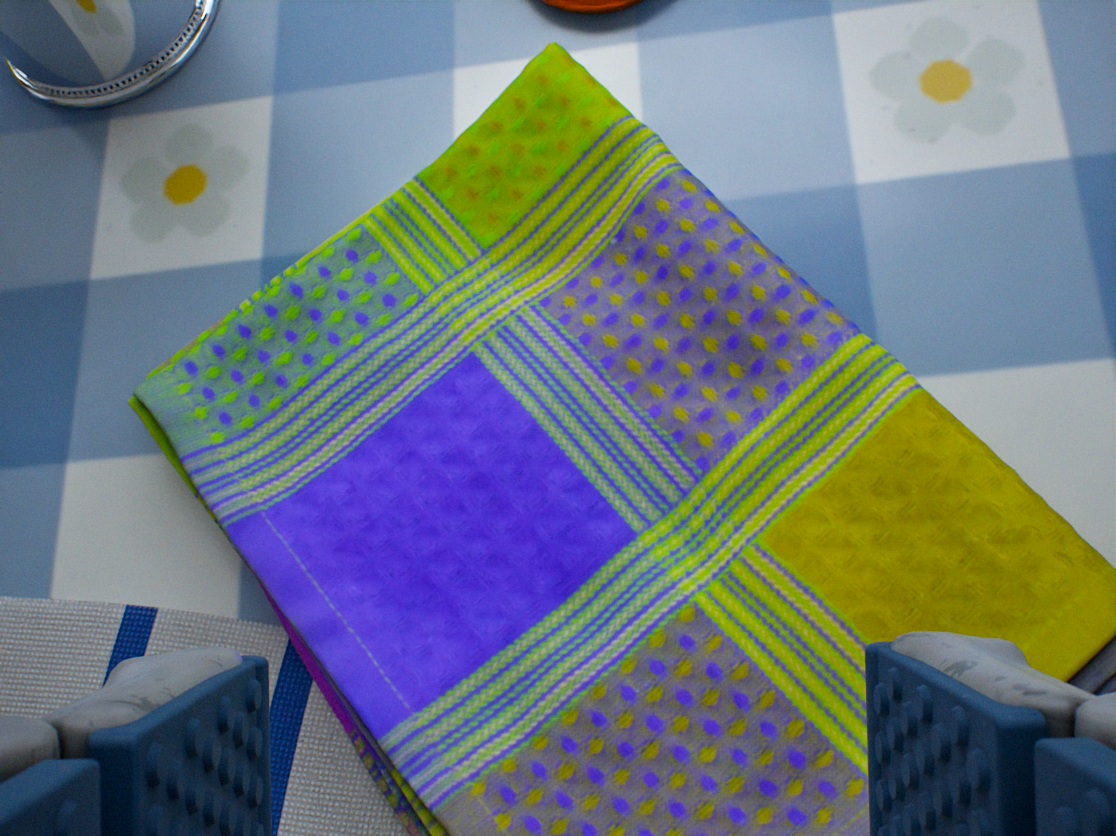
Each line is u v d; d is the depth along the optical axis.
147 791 0.089
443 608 0.333
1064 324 0.343
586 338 0.352
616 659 0.319
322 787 0.333
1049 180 0.359
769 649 0.310
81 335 0.402
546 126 0.375
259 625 0.353
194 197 0.414
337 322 0.369
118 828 0.087
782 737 0.301
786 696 0.304
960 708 0.094
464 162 0.378
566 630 0.326
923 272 0.356
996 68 0.376
